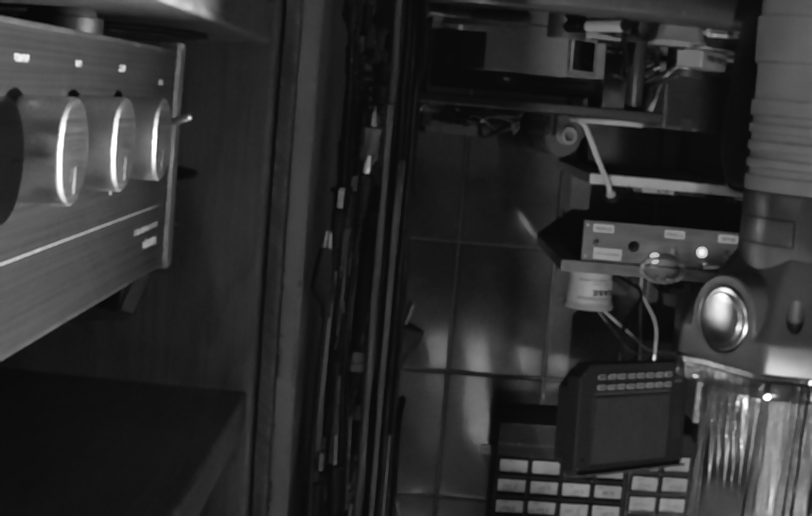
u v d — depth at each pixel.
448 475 2.772
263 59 0.718
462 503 2.779
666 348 2.736
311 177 0.760
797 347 0.281
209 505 0.747
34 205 0.341
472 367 2.745
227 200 0.727
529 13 1.619
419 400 2.754
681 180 2.222
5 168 0.266
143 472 0.564
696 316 0.300
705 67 2.049
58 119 0.307
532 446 2.599
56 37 0.346
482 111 1.945
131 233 0.462
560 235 2.657
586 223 2.260
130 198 0.455
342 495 0.808
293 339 0.761
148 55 0.463
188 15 0.480
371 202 0.886
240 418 0.715
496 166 2.696
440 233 2.713
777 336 0.283
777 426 0.291
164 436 0.626
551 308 2.729
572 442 2.153
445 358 2.743
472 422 2.758
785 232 0.292
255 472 0.764
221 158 0.724
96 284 0.416
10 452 0.572
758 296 0.287
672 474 2.609
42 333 0.358
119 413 0.661
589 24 1.659
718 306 0.293
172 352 0.737
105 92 0.406
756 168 0.299
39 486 0.528
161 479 0.556
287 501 0.773
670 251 2.264
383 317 0.862
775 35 0.292
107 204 0.423
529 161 2.694
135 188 0.462
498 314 2.731
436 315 2.732
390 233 0.797
